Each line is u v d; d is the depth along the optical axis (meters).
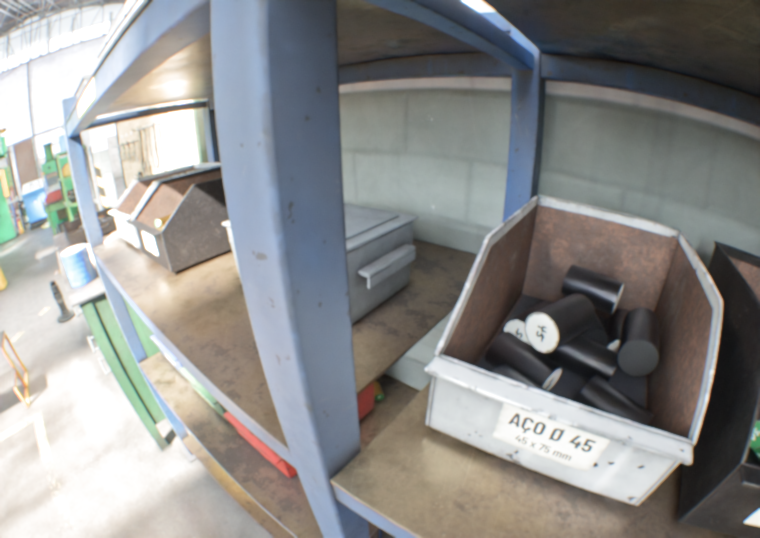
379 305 0.538
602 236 0.414
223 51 0.135
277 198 0.157
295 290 0.184
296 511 0.654
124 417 1.551
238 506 1.181
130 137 1.769
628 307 0.424
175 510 1.114
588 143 0.488
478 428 0.275
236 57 0.132
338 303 0.216
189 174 0.802
